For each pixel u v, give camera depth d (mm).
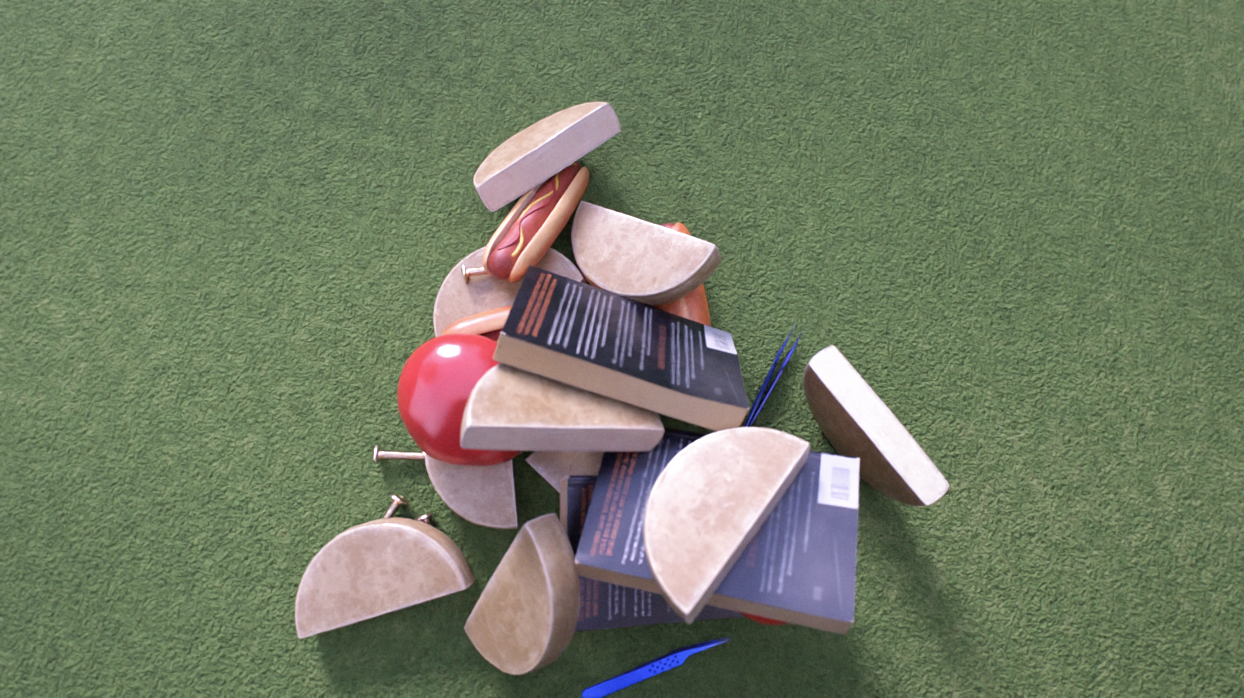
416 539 472
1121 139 615
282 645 490
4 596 491
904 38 632
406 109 596
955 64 628
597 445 427
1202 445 549
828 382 484
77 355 535
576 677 492
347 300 553
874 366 556
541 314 443
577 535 449
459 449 443
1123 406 555
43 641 485
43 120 582
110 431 522
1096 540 528
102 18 608
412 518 515
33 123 581
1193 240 593
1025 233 589
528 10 625
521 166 523
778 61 621
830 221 585
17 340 536
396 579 470
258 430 526
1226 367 566
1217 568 526
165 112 588
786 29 630
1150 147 614
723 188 589
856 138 605
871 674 500
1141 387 559
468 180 582
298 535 509
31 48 599
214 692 481
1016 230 589
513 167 520
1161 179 607
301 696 483
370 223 570
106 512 508
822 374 487
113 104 588
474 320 492
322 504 515
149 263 555
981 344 563
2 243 555
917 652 504
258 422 528
